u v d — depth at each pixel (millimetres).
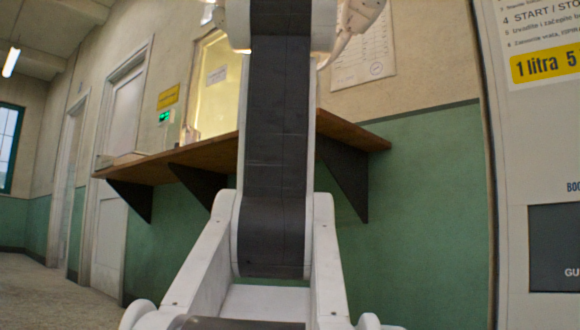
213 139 1277
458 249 1047
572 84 922
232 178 1826
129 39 3338
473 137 1072
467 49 1124
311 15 616
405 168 1217
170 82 2497
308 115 634
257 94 636
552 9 980
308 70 638
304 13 615
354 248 1296
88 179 3381
